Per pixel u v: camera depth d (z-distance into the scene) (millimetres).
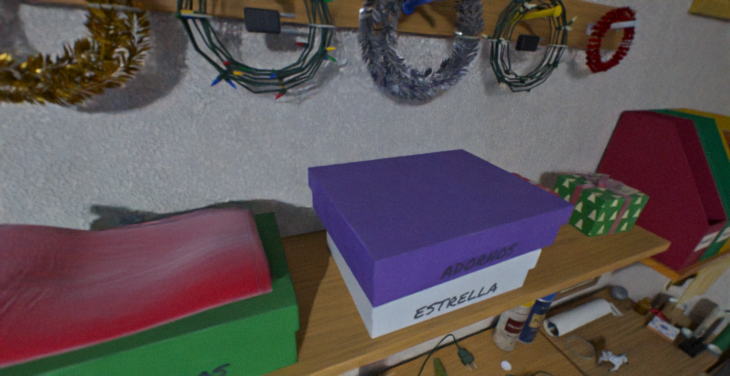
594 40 497
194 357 255
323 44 337
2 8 276
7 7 277
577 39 550
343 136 471
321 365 319
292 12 353
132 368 235
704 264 711
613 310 1123
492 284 407
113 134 352
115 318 217
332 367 319
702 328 1419
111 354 223
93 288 239
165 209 414
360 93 450
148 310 224
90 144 348
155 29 325
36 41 294
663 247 574
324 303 392
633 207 568
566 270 484
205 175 414
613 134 770
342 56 415
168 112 364
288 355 308
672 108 811
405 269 290
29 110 314
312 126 443
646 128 694
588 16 536
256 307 269
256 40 367
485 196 393
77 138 340
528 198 397
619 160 753
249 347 281
